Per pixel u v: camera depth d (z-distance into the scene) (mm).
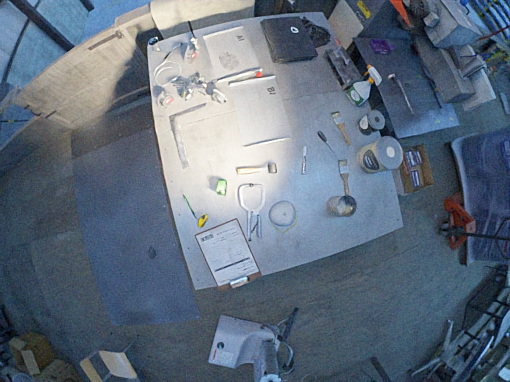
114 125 2051
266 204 1002
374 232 992
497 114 2111
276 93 1039
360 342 1886
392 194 1005
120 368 1455
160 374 1851
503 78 2208
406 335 1878
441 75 782
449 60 699
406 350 1857
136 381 1705
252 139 1022
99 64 1312
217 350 1547
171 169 1013
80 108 1742
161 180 2009
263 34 1068
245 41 1064
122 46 1219
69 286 1922
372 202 1002
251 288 1943
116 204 1992
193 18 1169
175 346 1888
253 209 1000
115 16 5677
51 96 1329
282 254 986
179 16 1115
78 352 1842
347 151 1020
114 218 1982
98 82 1484
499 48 1207
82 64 1209
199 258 984
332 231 993
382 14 878
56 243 1960
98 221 1979
